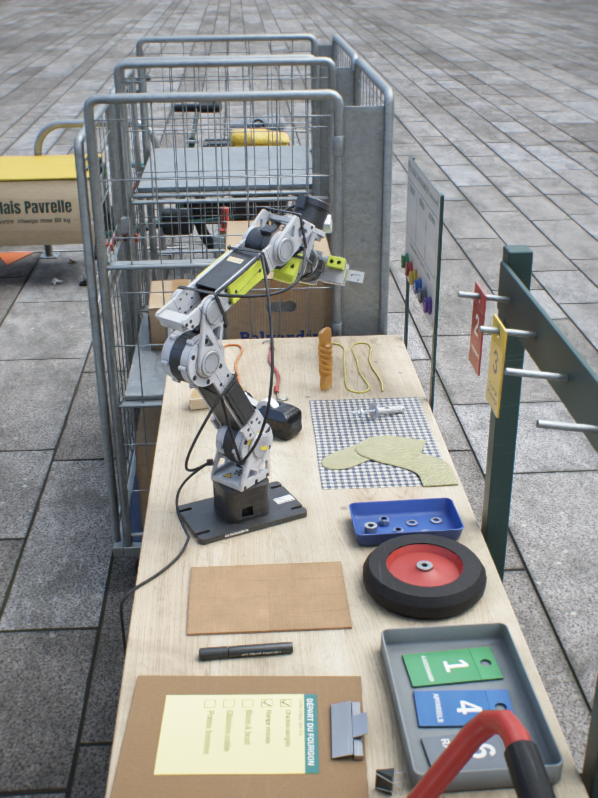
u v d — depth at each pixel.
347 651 1.510
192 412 2.259
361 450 2.073
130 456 3.420
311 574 1.683
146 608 1.610
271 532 1.809
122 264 2.663
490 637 1.521
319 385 2.385
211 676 1.457
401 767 1.299
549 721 1.371
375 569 1.629
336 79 3.246
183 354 1.606
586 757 1.289
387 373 2.445
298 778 1.280
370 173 2.597
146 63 3.104
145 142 3.967
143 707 1.400
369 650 1.511
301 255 1.756
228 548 1.764
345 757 1.312
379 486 1.952
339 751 1.312
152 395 2.824
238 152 3.883
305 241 1.731
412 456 2.053
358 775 1.283
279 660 1.493
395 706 1.375
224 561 1.728
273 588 1.649
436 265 2.159
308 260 1.751
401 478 1.979
